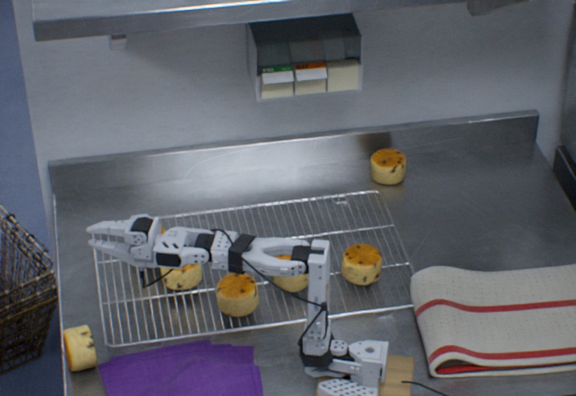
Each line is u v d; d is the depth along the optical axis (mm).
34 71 2203
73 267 2171
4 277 3363
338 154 2394
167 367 1975
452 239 2226
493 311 2052
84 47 2192
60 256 2194
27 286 3228
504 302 2068
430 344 1977
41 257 3135
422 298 2057
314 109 2352
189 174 2361
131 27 1891
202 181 2359
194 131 2335
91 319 2070
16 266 3278
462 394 1938
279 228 2217
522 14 2308
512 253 2196
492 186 2345
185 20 1900
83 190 2339
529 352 1976
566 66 2394
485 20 2302
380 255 2101
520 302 2069
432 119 2413
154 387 1942
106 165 2317
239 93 2303
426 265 2172
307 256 1793
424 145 2417
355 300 2104
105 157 2316
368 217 2242
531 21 2321
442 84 2369
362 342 1906
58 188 2328
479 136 2427
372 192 2305
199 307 2092
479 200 2312
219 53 2246
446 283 2072
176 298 2109
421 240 2224
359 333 2043
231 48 2244
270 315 2076
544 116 2456
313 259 1780
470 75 2368
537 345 1988
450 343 1959
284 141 2355
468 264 2174
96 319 2070
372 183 2353
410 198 2318
